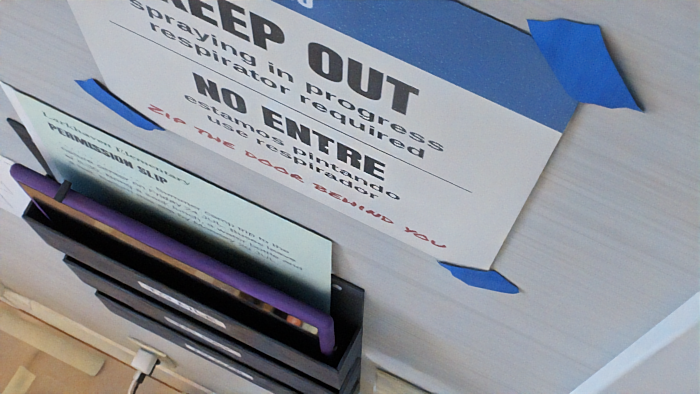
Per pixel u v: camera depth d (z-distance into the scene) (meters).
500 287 0.601
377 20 0.385
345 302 0.817
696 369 0.513
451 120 0.431
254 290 0.782
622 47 0.329
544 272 0.552
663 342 0.503
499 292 0.620
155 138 0.664
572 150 0.410
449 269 0.616
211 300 0.890
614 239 0.469
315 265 0.743
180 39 0.490
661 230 0.438
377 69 0.420
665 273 0.477
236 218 0.731
